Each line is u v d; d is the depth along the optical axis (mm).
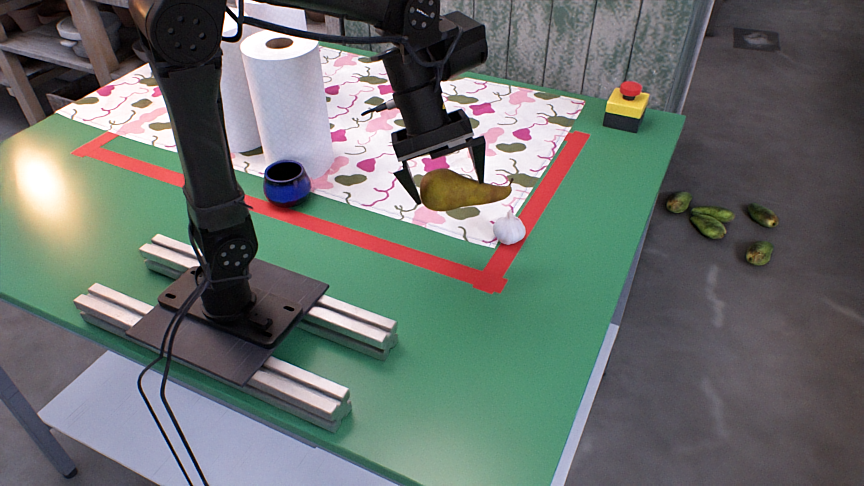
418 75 740
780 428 1682
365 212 1050
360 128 1253
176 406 1486
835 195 2450
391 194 1085
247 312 804
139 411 1477
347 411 748
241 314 796
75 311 887
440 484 686
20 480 1598
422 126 763
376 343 793
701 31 1760
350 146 1203
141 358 830
